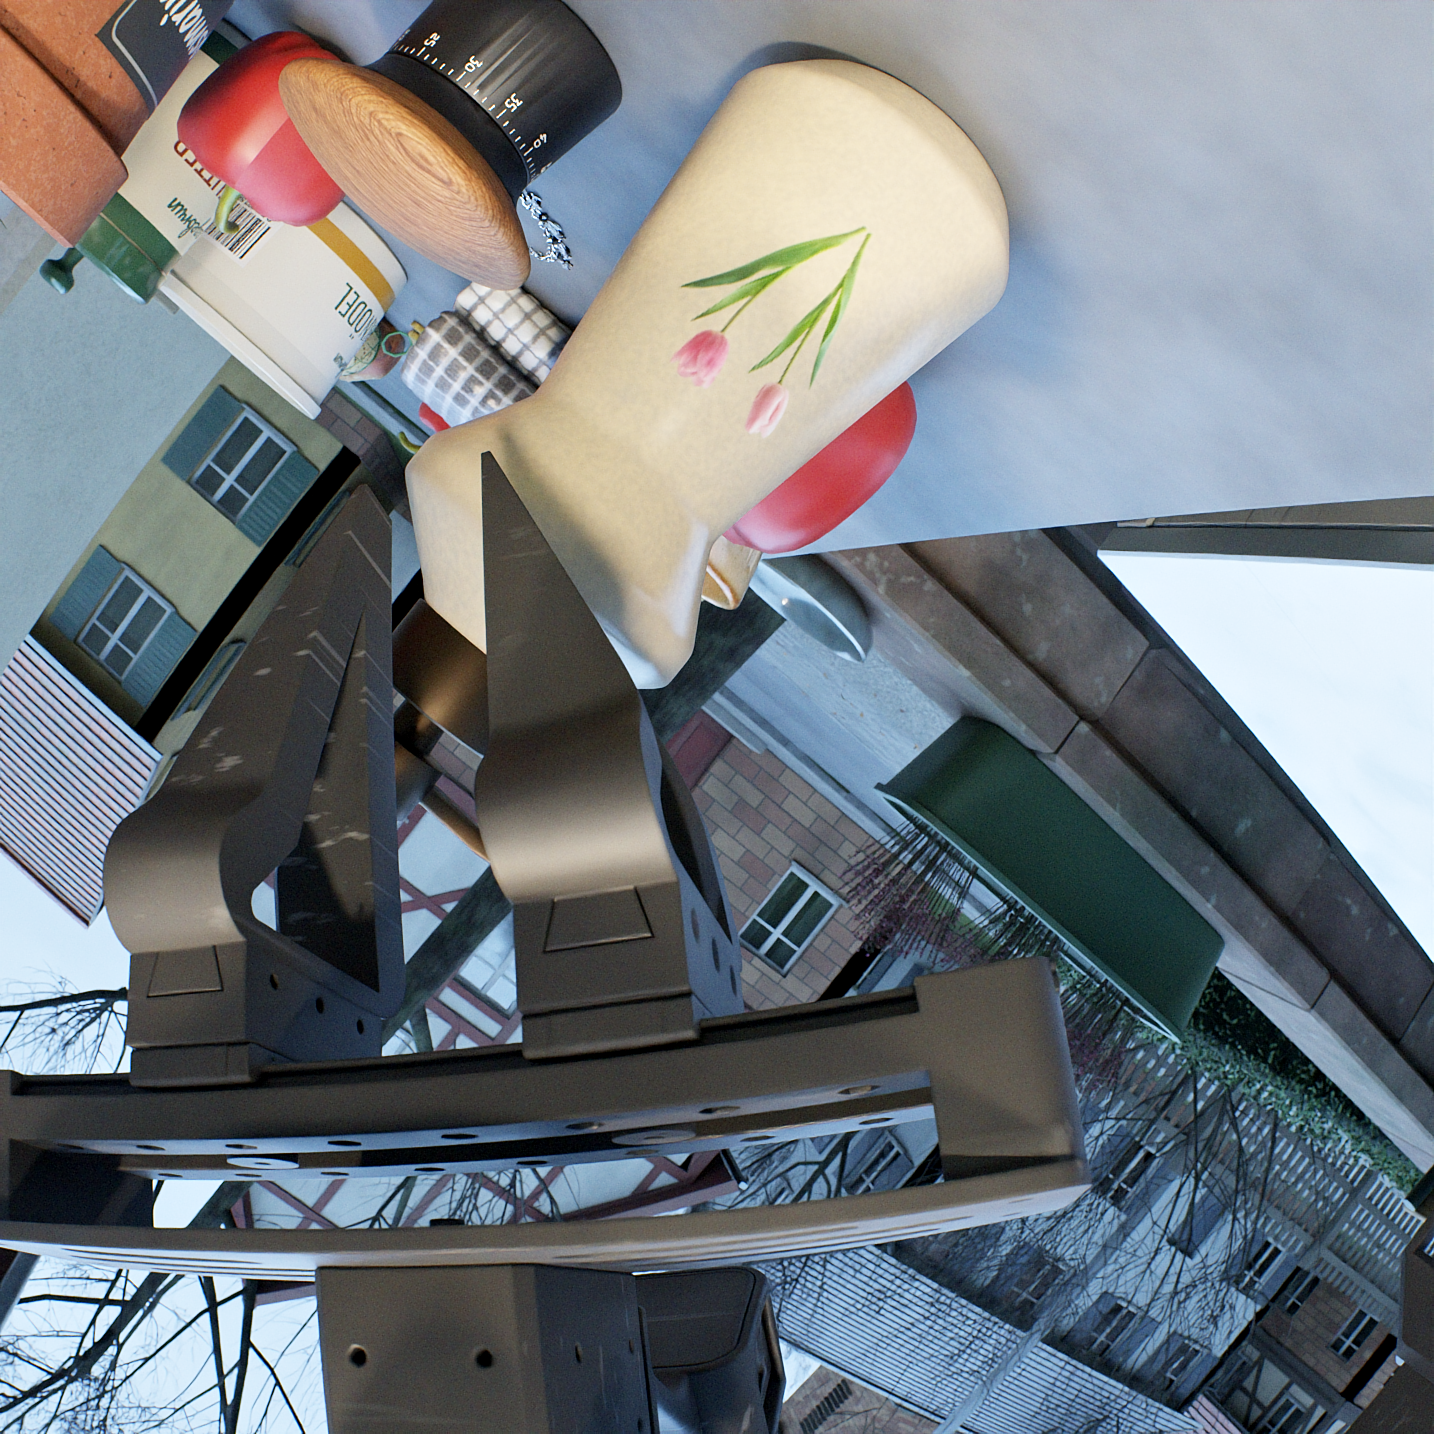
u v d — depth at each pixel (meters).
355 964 0.170
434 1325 0.118
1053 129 0.198
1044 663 1.339
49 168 0.247
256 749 0.149
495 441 0.210
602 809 0.126
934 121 0.211
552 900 0.131
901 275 0.216
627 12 0.258
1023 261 0.248
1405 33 0.118
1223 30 0.145
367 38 0.380
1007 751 1.369
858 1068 0.118
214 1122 0.127
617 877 0.128
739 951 0.169
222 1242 0.107
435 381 0.552
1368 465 0.214
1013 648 1.339
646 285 0.216
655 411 0.214
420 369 0.549
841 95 0.208
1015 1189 0.107
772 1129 0.140
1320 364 0.200
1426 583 0.317
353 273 0.669
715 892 0.166
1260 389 0.222
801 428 0.226
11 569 1.384
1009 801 1.366
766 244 0.210
